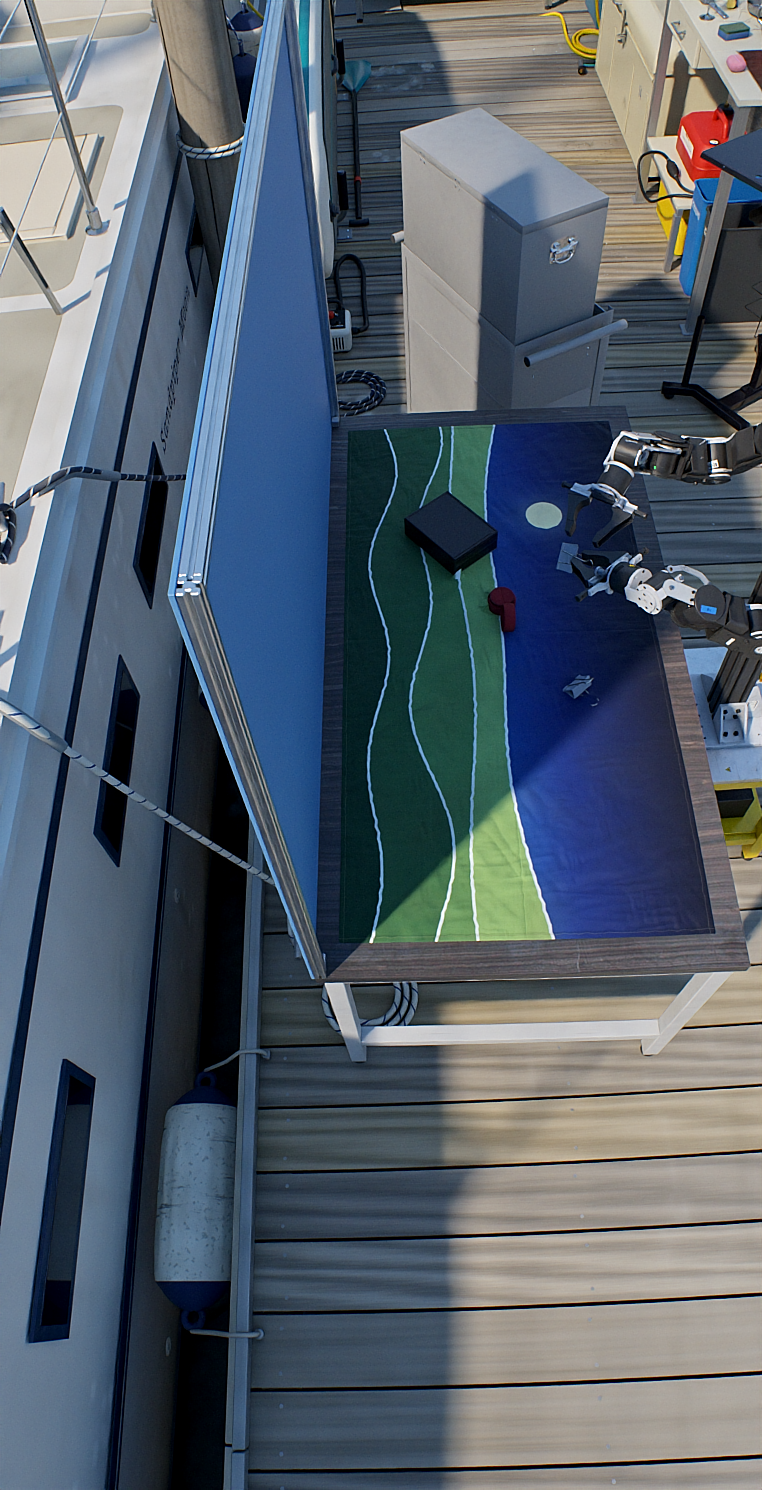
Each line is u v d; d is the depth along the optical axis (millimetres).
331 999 1748
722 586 2928
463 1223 2020
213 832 3551
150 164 2834
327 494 2174
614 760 1791
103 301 2331
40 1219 1669
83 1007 1968
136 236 2614
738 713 2081
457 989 2307
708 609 1564
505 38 5243
